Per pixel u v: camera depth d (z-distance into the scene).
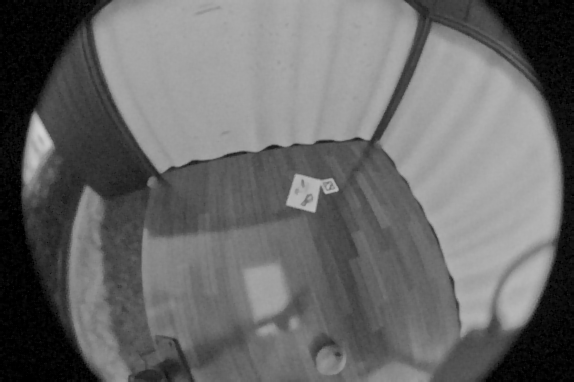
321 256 0.333
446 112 0.259
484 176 0.184
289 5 0.160
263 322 0.240
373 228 0.379
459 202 0.280
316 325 0.242
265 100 0.371
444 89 0.234
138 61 0.136
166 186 0.393
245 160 0.473
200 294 0.253
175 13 0.094
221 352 0.181
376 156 0.548
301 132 0.499
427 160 0.388
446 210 0.329
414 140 0.418
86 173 0.548
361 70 0.329
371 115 0.508
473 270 0.203
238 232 0.347
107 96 0.128
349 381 0.145
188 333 0.190
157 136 0.320
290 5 0.160
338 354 0.162
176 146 0.383
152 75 0.190
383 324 0.234
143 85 0.190
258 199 0.401
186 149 0.418
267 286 0.286
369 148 0.570
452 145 0.273
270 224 0.366
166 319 0.193
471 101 0.166
